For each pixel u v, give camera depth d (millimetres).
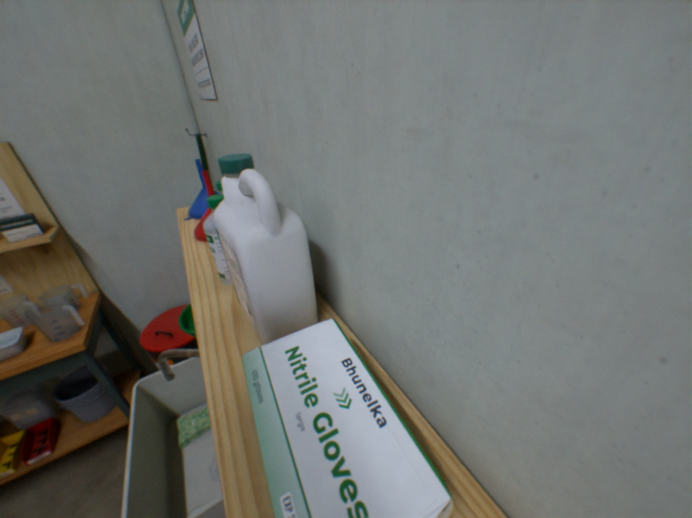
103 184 1510
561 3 115
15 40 1174
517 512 229
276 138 477
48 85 1270
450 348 241
